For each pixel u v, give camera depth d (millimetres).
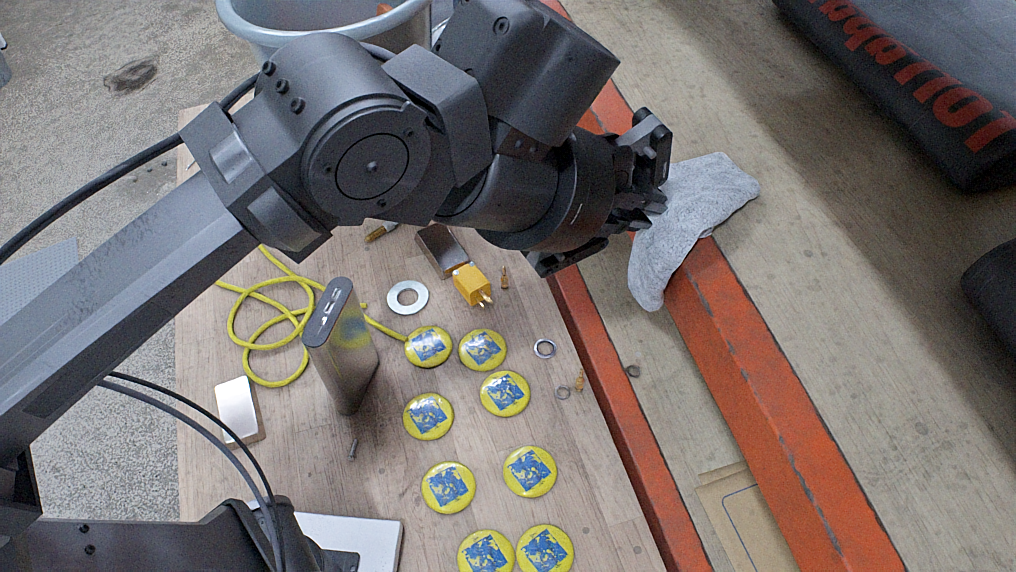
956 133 501
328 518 658
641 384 778
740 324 445
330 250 883
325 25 964
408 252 877
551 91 278
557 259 441
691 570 652
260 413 744
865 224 495
